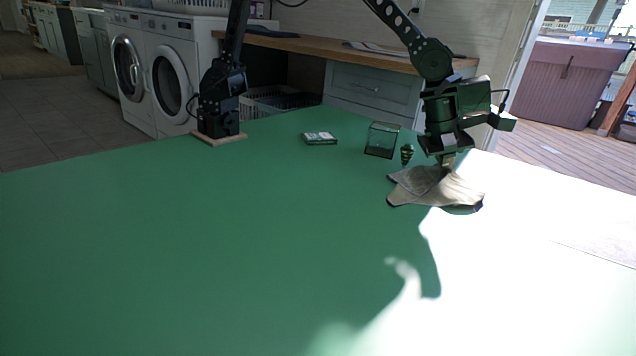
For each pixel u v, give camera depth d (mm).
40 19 5667
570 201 723
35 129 2716
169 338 358
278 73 2360
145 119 2679
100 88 3658
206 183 674
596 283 490
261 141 910
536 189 765
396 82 1243
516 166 887
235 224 554
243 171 736
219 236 522
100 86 3638
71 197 590
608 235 610
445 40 1618
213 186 665
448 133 636
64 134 2668
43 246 472
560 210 683
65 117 3031
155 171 704
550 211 676
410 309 419
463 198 657
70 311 379
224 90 803
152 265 454
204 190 648
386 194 690
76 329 359
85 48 3638
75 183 635
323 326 387
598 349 387
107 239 496
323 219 588
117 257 463
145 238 504
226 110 855
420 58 605
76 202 577
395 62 1179
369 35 1888
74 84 4149
